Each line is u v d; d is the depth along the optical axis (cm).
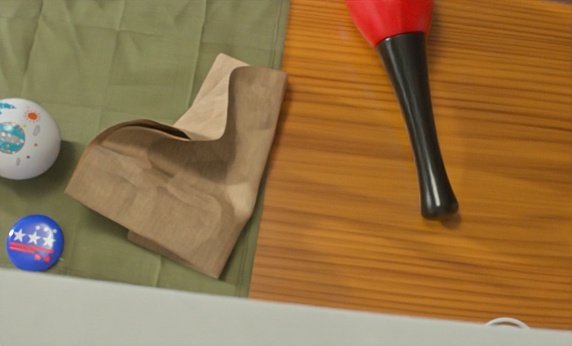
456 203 55.1
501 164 58.8
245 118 57.3
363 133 59.2
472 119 59.8
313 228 56.8
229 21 61.7
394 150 58.9
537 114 60.1
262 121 56.9
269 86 57.3
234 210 55.4
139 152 57.5
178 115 59.2
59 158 57.8
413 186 58.0
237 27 61.6
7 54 60.4
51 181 56.7
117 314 18.1
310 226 56.9
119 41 60.9
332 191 57.7
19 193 56.5
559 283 56.0
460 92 60.5
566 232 57.2
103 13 61.7
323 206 57.4
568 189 58.3
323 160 58.5
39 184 56.6
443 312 55.2
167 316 18.2
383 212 57.3
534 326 55.0
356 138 59.1
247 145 56.9
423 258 56.3
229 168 57.0
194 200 54.3
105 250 55.8
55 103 59.2
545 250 56.8
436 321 18.3
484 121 59.8
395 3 55.8
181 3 62.2
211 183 56.9
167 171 56.8
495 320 54.8
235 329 18.1
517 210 57.7
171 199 53.4
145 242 55.8
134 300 18.3
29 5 61.7
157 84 59.9
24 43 60.7
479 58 61.5
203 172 57.3
